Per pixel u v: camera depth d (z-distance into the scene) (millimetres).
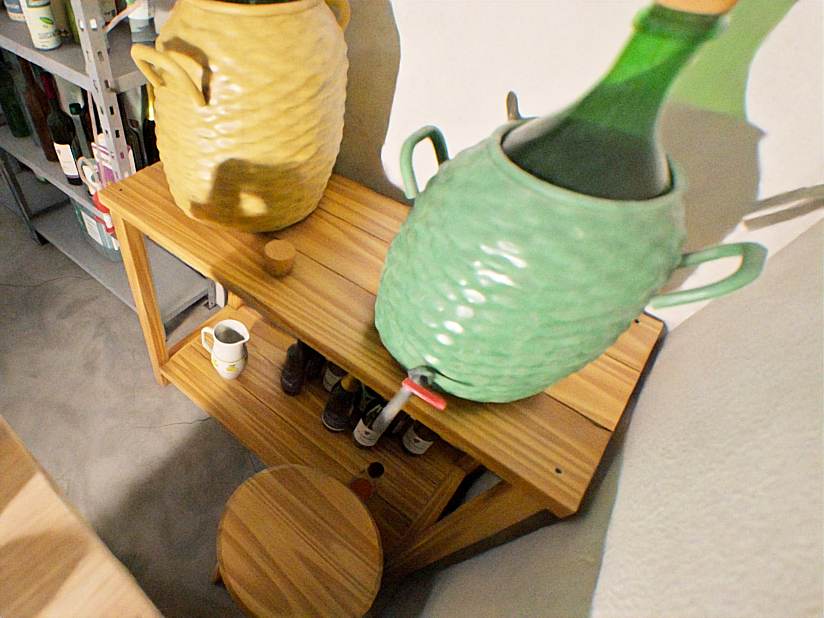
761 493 306
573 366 478
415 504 1102
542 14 569
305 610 704
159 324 1221
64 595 328
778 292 475
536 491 513
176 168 713
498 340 452
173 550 1150
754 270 361
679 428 459
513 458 529
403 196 867
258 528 783
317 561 750
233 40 556
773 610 242
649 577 345
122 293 1571
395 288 528
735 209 552
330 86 618
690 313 650
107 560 343
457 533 712
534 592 486
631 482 468
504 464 525
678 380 539
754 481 319
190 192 733
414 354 546
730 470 349
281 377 1339
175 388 1464
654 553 359
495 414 566
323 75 595
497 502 593
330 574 737
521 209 394
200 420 1390
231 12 547
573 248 381
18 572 338
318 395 1301
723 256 412
